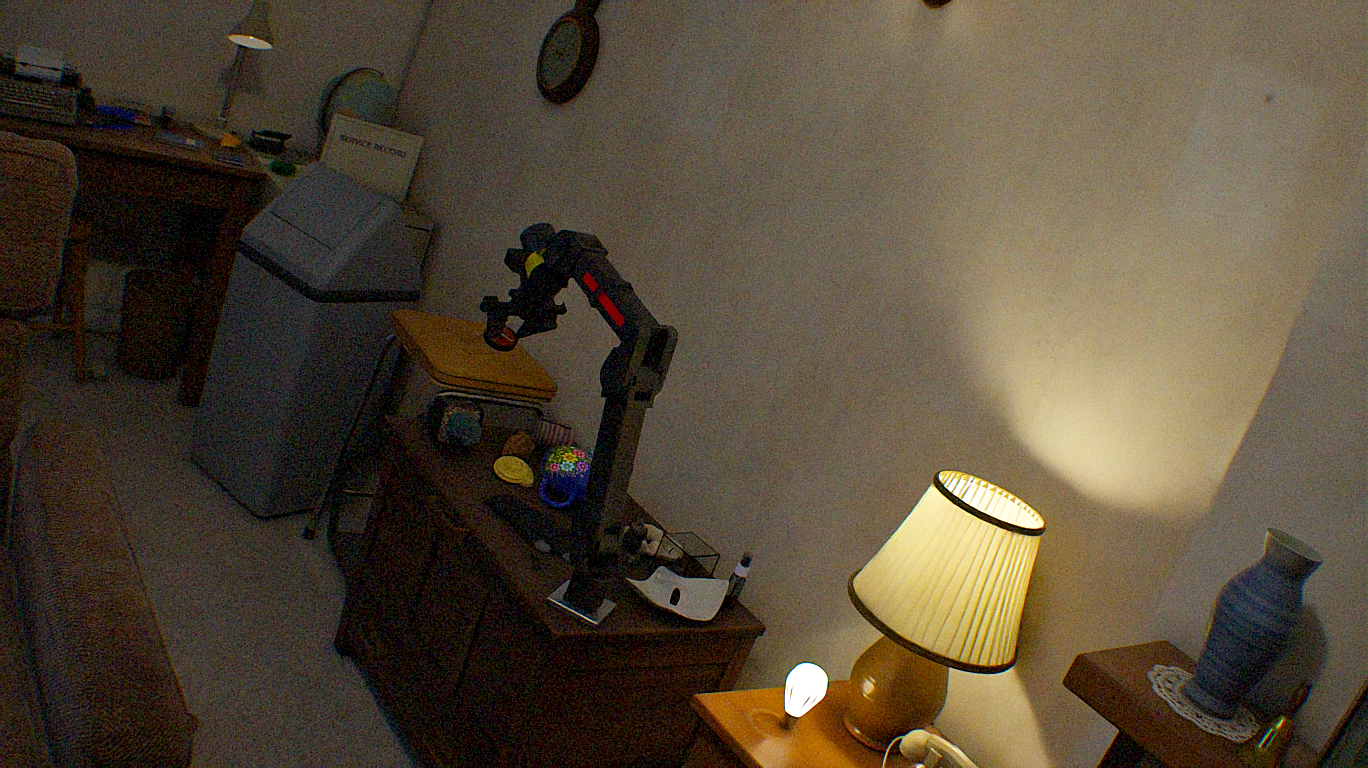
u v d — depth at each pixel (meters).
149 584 2.355
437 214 3.374
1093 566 1.673
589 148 2.800
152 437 2.964
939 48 1.997
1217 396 1.543
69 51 2.991
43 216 1.489
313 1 3.383
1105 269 1.708
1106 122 1.722
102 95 3.117
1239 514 1.210
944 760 1.557
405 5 3.567
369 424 3.009
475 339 2.651
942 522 1.588
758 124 2.345
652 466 2.491
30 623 1.408
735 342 2.332
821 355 2.151
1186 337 1.591
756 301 2.298
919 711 1.651
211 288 3.118
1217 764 0.984
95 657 1.201
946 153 1.968
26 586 1.441
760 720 1.667
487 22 3.291
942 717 1.852
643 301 2.572
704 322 2.410
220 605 2.407
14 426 1.562
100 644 1.221
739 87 2.401
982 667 1.567
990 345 1.864
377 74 3.626
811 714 1.737
